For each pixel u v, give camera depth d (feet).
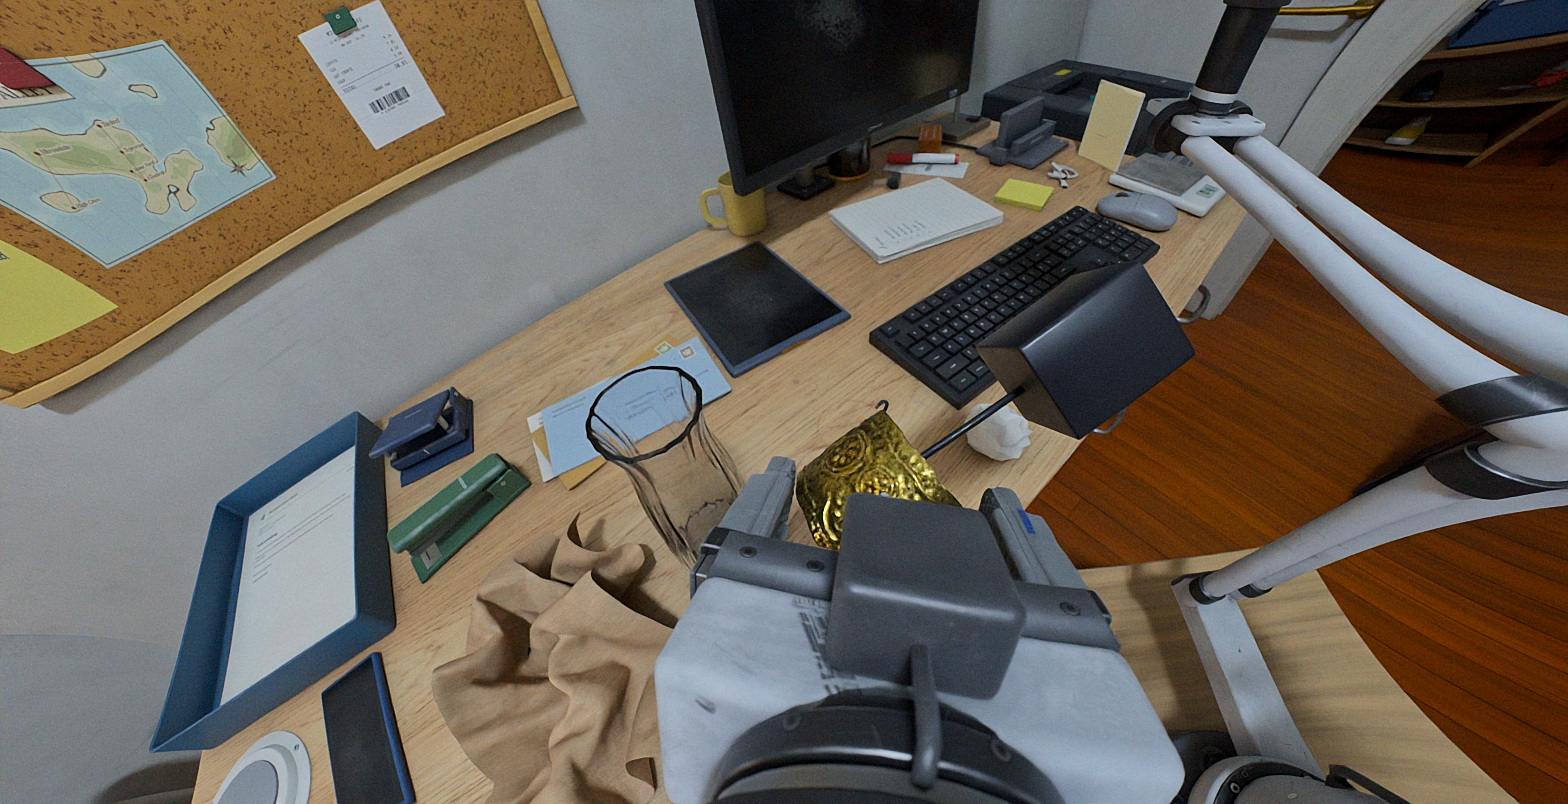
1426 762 0.850
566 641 0.972
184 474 1.526
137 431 1.341
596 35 1.678
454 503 1.332
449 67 1.414
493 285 2.028
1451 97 5.274
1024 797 0.166
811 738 0.198
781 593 0.313
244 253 1.308
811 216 2.383
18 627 1.387
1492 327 0.483
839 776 0.176
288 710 1.105
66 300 1.037
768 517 0.480
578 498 1.456
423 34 1.305
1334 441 3.173
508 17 1.430
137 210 1.047
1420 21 2.182
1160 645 1.174
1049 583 0.373
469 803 0.913
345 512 1.558
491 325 2.131
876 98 1.848
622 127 1.975
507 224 1.913
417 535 1.268
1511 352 0.474
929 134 2.625
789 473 0.600
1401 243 0.560
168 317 1.224
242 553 1.536
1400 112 5.925
